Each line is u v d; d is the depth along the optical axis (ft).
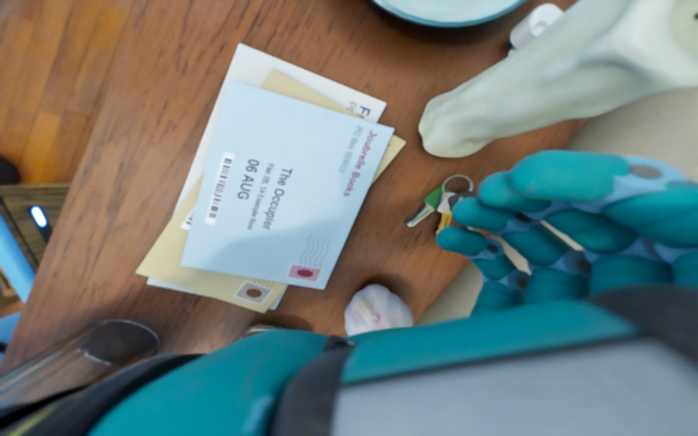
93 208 0.474
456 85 0.477
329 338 0.201
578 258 0.231
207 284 0.529
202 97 0.437
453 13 0.407
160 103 0.433
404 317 0.490
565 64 0.192
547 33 0.217
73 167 2.707
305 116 0.440
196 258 0.499
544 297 0.219
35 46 2.358
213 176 0.454
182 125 0.447
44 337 0.544
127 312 0.548
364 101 0.460
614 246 0.189
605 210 0.169
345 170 0.477
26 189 1.274
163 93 0.429
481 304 0.272
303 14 0.416
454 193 0.530
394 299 0.513
